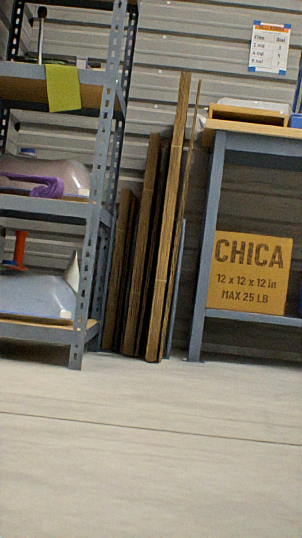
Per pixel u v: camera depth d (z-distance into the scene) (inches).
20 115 223.65
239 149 194.96
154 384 148.73
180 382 155.30
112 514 67.79
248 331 223.76
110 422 108.04
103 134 156.62
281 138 194.78
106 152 156.58
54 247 224.14
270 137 194.83
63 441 93.49
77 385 137.28
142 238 189.89
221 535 65.21
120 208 198.11
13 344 188.80
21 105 192.38
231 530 66.80
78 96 156.57
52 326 158.10
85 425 104.18
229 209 223.30
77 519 65.41
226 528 67.21
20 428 97.89
